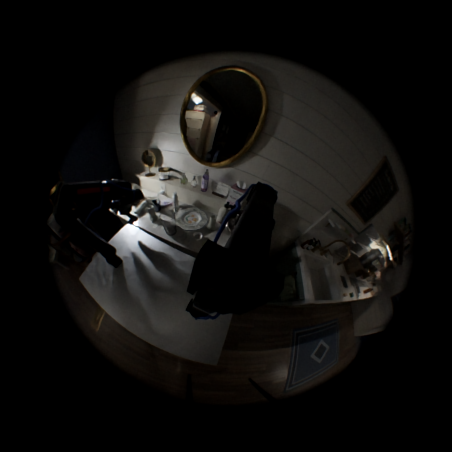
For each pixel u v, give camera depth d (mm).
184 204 770
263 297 81
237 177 659
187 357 193
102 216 692
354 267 794
